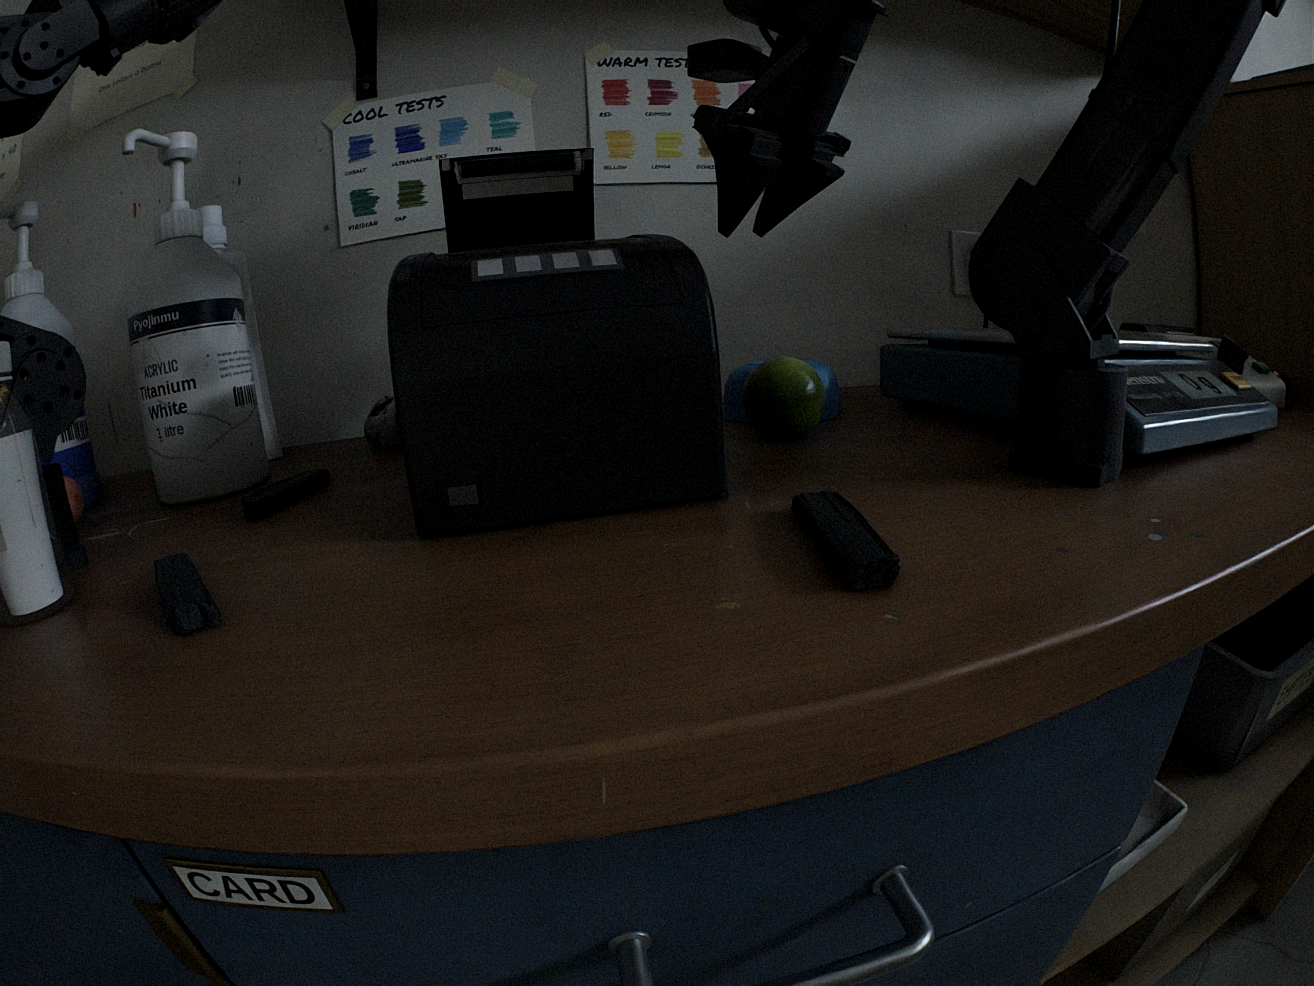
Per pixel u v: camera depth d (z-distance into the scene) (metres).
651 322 0.257
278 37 0.495
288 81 0.514
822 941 0.186
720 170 0.392
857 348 0.686
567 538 0.250
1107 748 0.186
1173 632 0.146
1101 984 0.504
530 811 0.123
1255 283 0.596
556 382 0.253
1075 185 0.217
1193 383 0.304
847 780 0.134
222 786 0.112
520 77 0.554
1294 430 0.327
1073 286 0.230
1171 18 0.139
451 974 0.166
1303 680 0.425
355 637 0.174
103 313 0.542
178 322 0.344
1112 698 0.177
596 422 0.261
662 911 0.167
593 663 0.154
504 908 0.158
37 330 0.216
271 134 0.529
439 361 0.242
